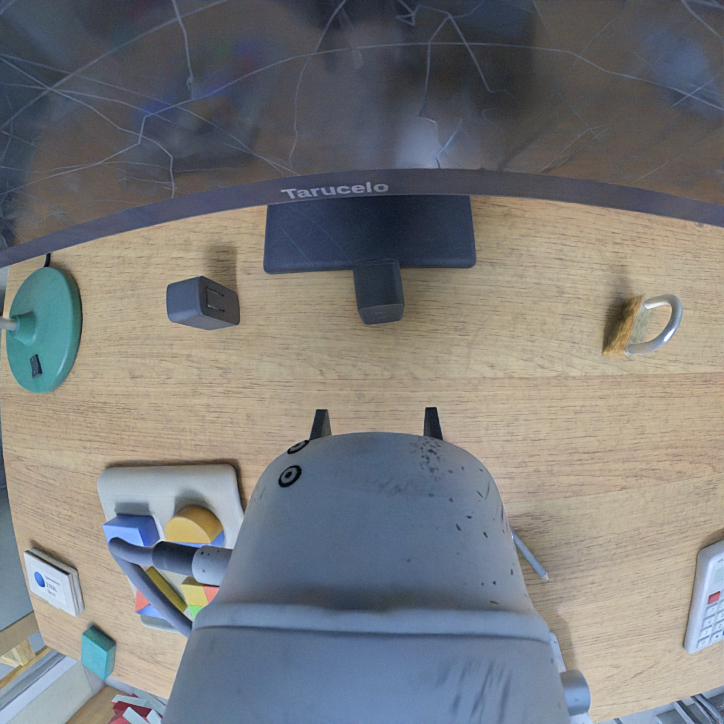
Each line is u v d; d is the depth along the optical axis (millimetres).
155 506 267
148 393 291
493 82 58
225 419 282
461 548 58
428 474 74
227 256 287
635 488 243
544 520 252
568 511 250
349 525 62
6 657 729
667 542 236
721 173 68
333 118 73
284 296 280
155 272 295
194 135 74
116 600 290
